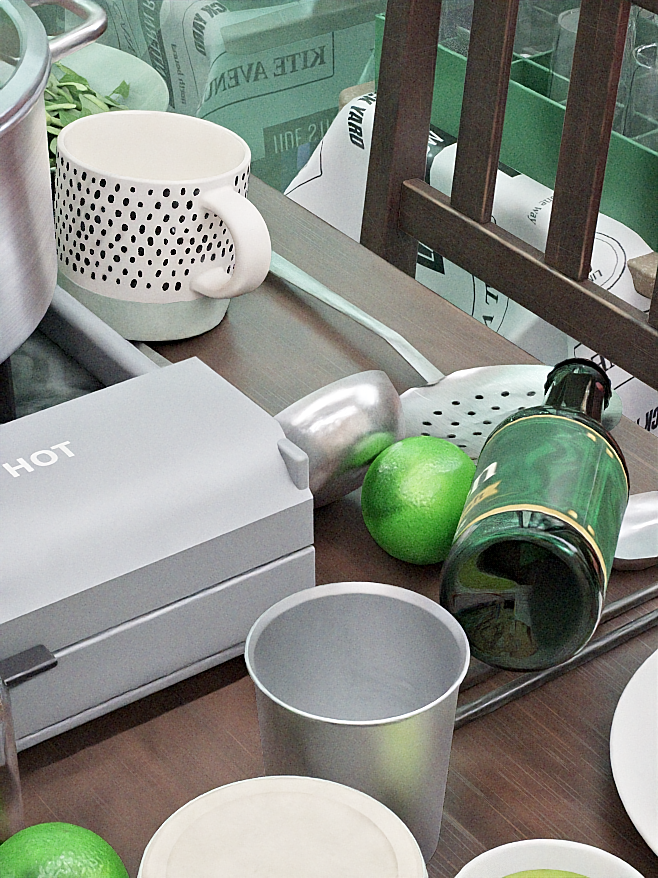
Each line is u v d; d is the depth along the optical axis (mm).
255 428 796
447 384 997
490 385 996
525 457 795
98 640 763
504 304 1659
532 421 829
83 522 755
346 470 872
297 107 3086
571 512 756
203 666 802
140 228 987
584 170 1378
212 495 779
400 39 1489
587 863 707
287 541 799
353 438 866
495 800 761
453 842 743
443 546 859
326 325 1052
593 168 1370
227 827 629
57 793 765
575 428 825
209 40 2881
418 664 736
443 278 1713
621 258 1498
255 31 2914
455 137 1658
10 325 806
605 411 952
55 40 853
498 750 784
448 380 999
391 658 742
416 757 690
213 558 780
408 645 736
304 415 863
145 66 1240
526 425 827
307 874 612
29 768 776
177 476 776
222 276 1012
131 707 805
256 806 636
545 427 822
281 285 1086
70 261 1014
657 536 898
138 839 745
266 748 708
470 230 1488
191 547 770
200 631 792
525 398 983
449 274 1705
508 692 804
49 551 747
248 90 3138
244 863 616
